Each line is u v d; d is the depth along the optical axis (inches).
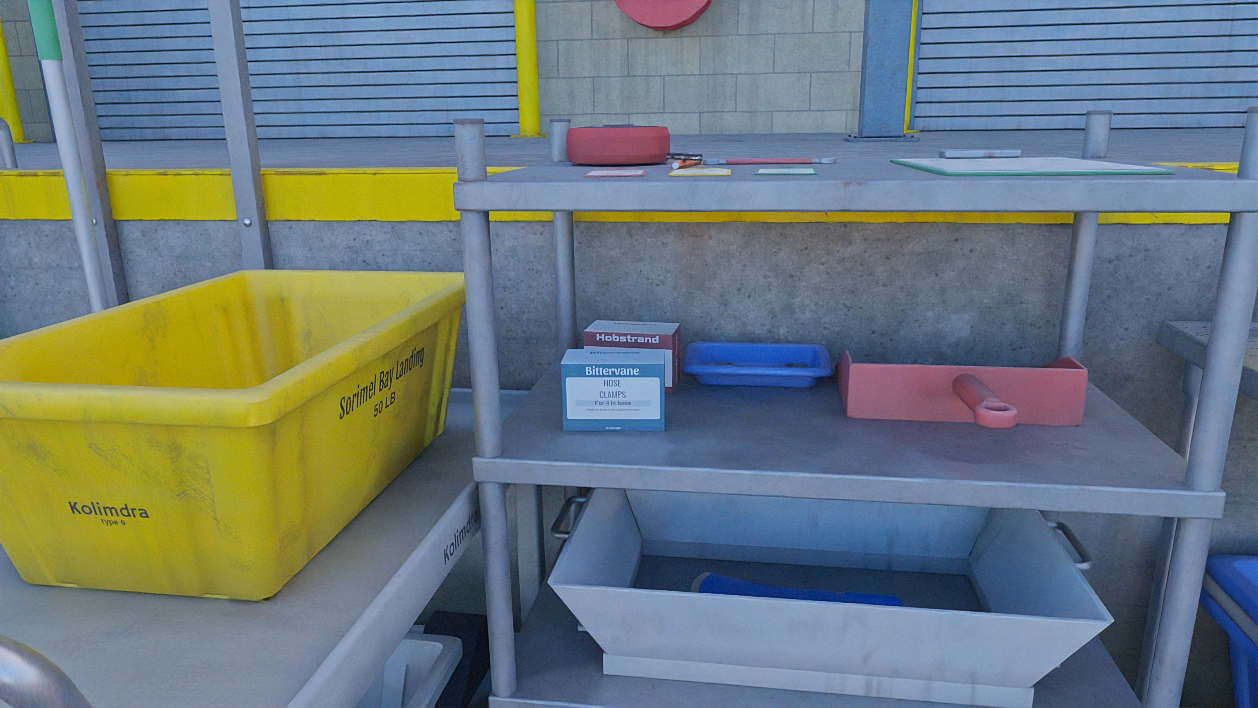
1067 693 42.45
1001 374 42.07
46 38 52.97
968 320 53.54
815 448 39.86
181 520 31.99
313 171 57.18
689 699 42.40
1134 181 32.04
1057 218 50.93
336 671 28.01
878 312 54.26
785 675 42.78
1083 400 41.80
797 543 54.73
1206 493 34.74
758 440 40.95
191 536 32.43
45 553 34.10
